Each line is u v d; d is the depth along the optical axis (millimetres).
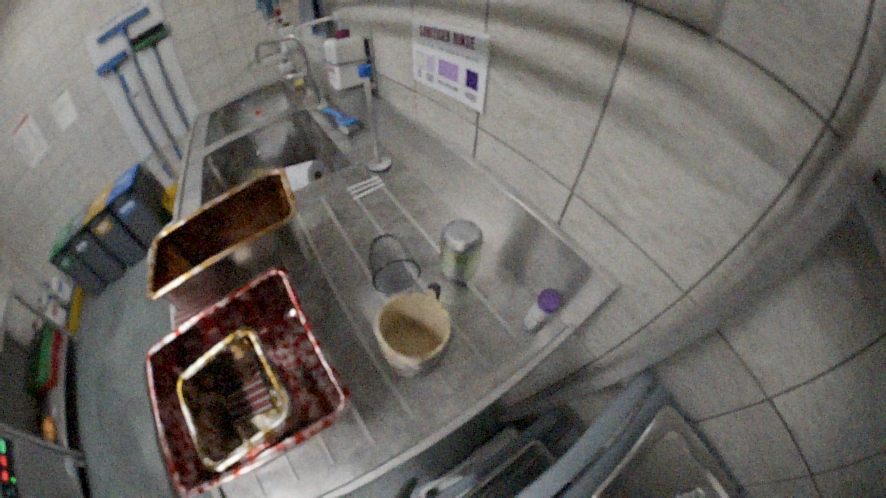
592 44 216
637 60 189
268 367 313
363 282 515
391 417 378
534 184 409
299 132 1050
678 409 283
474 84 389
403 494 627
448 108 484
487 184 475
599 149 285
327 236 580
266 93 1285
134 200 1281
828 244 87
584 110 274
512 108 364
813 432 91
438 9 352
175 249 426
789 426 130
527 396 836
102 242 1234
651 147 228
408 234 584
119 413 865
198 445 235
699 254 227
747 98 118
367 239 576
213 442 262
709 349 245
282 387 300
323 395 389
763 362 173
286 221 399
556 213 399
